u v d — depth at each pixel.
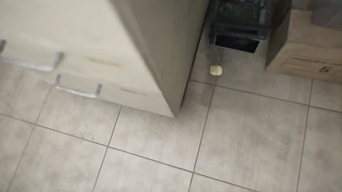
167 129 0.817
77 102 0.898
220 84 0.834
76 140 0.855
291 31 0.620
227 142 0.775
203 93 0.834
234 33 0.742
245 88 0.817
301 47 0.624
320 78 0.772
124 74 0.403
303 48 0.627
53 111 0.902
